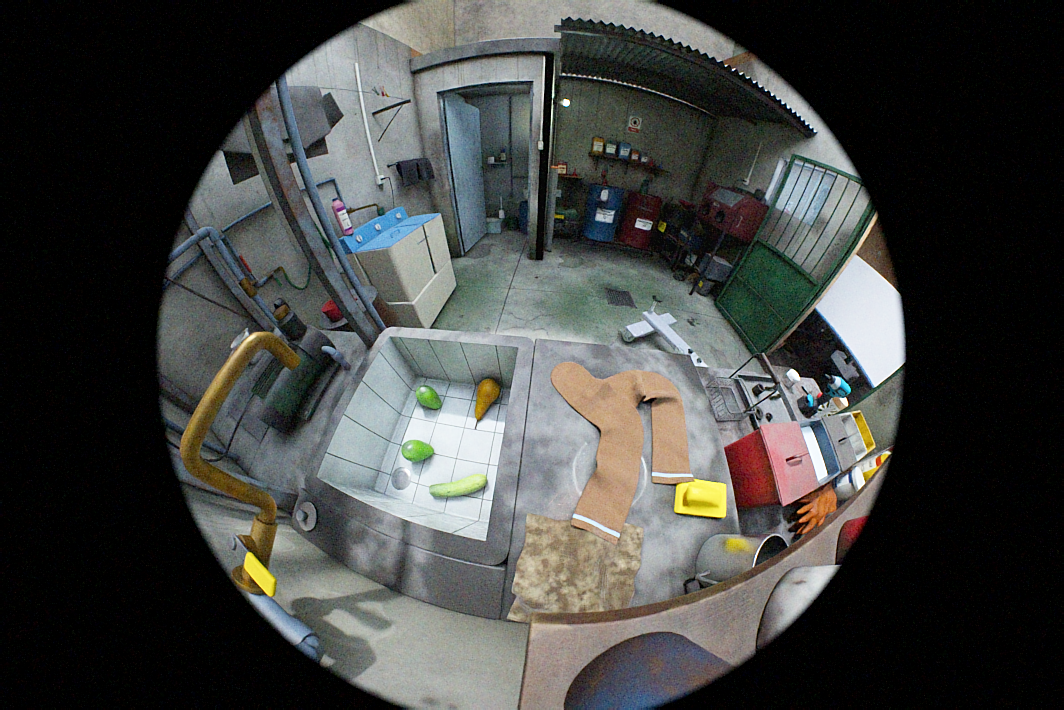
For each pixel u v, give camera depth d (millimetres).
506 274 2276
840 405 288
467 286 2107
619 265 2582
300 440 344
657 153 2112
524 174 2730
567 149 2345
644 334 1517
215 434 260
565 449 360
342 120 580
